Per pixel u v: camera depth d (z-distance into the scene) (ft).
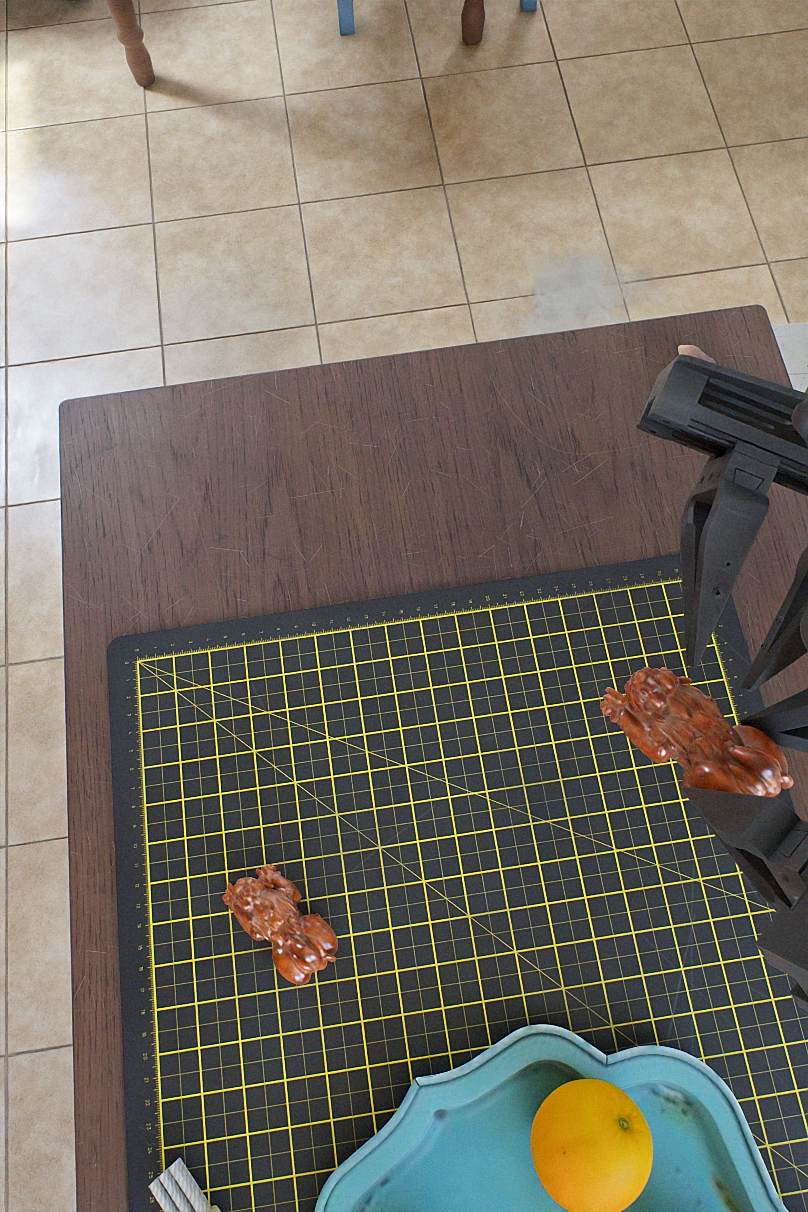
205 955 1.757
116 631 1.995
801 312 5.289
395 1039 1.701
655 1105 1.654
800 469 1.128
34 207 5.654
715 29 6.070
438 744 1.889
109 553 2.059
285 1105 1.667
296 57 6.048
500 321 5.305
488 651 1.955
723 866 1.796
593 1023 1.704
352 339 5.281
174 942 1.766
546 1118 1.518
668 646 1.952
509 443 2.137
